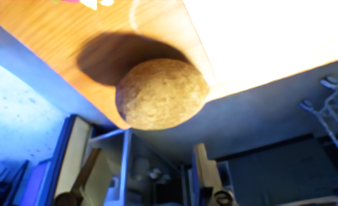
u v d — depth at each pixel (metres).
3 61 1.135
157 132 2.017
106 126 1.874
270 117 1.865
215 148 2.410
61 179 1.345
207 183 0.091
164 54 0.254
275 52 0.247
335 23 0.213
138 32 0.223
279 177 2.092
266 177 2.167
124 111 0.225
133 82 0.210
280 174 2.104
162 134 2.056
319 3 0.193
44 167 2.309
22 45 1.050
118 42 0.233
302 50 0.248
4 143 2.062
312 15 0.203
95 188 0.108
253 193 2.146
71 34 0.216
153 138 2.119
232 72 0.280
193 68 0.235
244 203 2.135
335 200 1.773
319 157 1.981
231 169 2.435
